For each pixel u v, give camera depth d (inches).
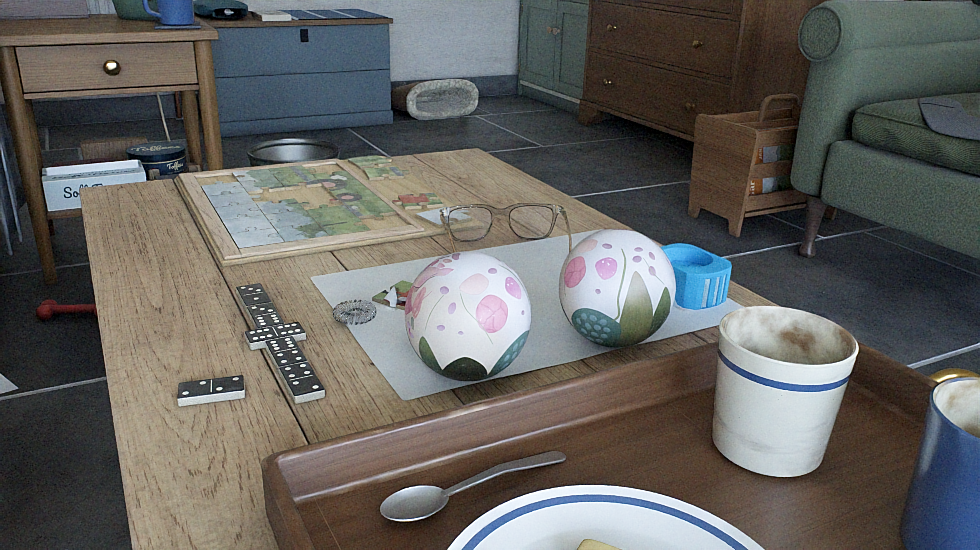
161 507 19.47
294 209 38.97
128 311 29.18
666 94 120.16
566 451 21.57
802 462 20.44
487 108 151.98
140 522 18.96
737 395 20.32
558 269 33.86
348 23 127.69
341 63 130.13
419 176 46.16
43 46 66.38
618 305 25.40
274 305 29.98
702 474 20.80
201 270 32.81
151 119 135.84
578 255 26.33
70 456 50.06
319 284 31.77
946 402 18.31
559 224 39.21
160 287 31.18
